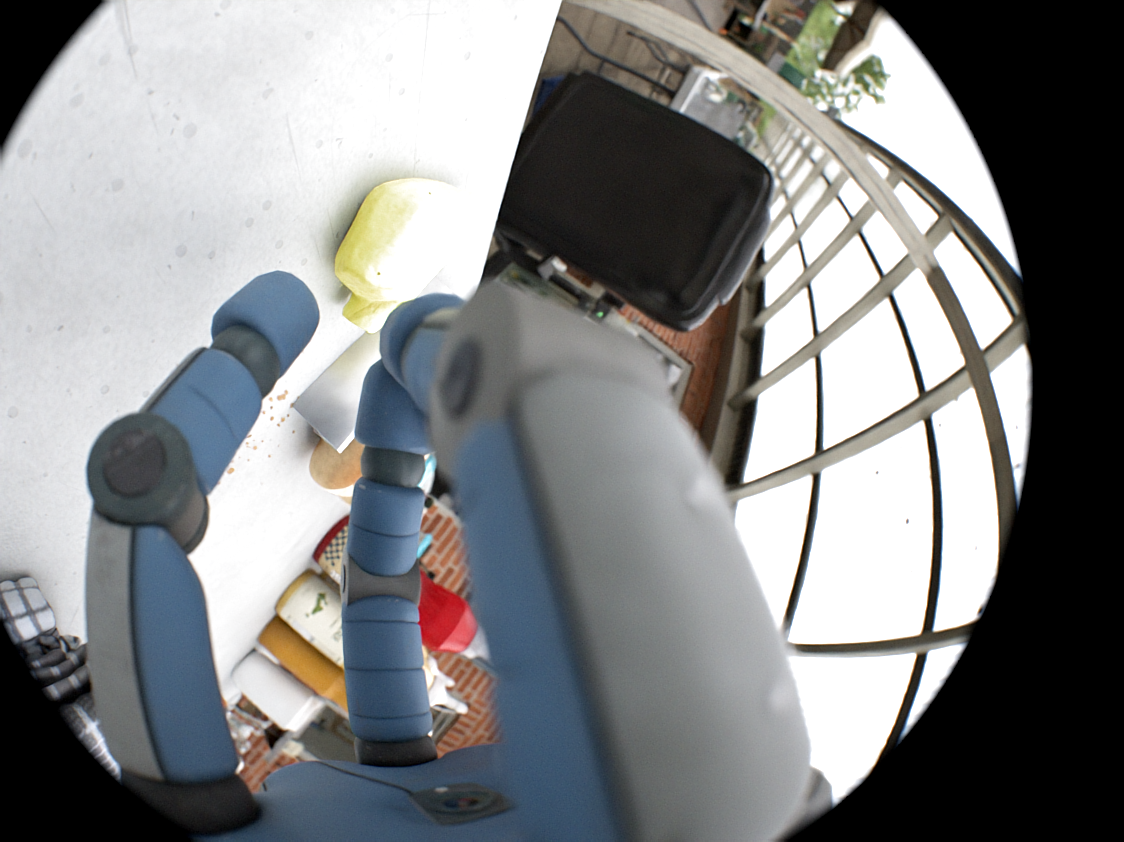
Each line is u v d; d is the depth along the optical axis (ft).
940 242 2.178
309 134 0.264
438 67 0.325
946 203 1.828
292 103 0.220
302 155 0.276
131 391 0.233
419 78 0.318
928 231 2.330
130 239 0.164
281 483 0.669
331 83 0.236
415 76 0.311
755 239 1.920
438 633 1.139
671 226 2.150
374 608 0.256
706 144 1.968
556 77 4.767
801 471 4.532
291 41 0.167
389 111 0.326
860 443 3.352
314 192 0.326
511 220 2.584
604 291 9.028
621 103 2.166
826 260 6.400
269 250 0.323
